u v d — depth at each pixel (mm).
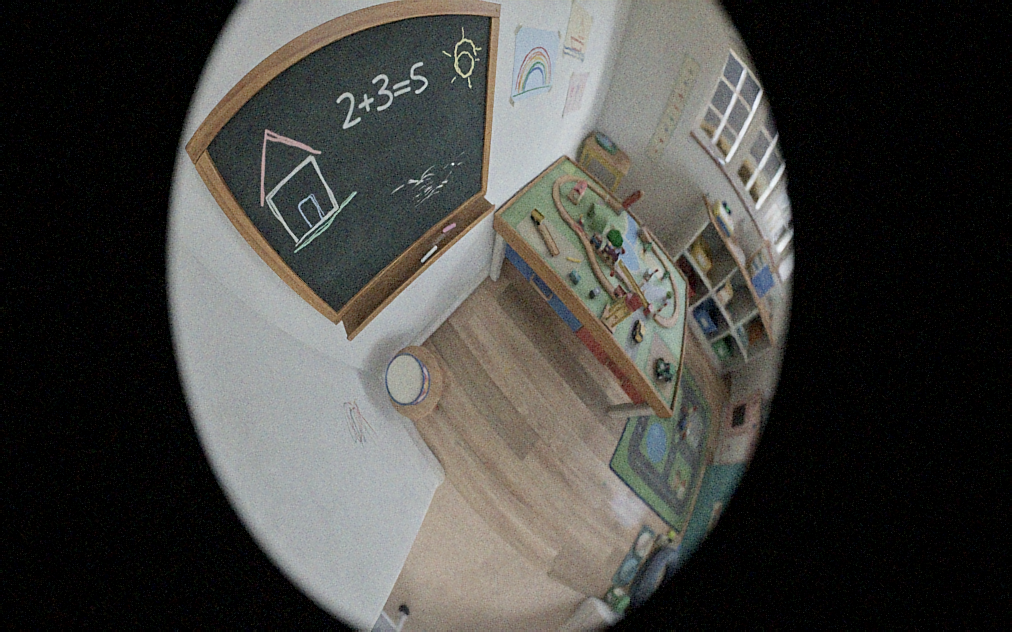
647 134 1115
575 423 835
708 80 425
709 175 733
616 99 1199
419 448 684
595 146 1295
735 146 465
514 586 364
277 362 231
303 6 83
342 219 330
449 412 866
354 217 352
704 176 781
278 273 237
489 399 909
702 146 698
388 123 304
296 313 324
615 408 790
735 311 621
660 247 853
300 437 190
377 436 472
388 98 274
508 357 1021
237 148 98
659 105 900
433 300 886
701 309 924
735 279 671
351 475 253
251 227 160
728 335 756
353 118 246
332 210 301
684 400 767
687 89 621
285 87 127
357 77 210
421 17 216
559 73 616
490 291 1208
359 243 396
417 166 418
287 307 295
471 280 1114
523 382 956
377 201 382
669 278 757
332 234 324
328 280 364
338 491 189
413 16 202
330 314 403
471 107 430
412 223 508
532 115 664
